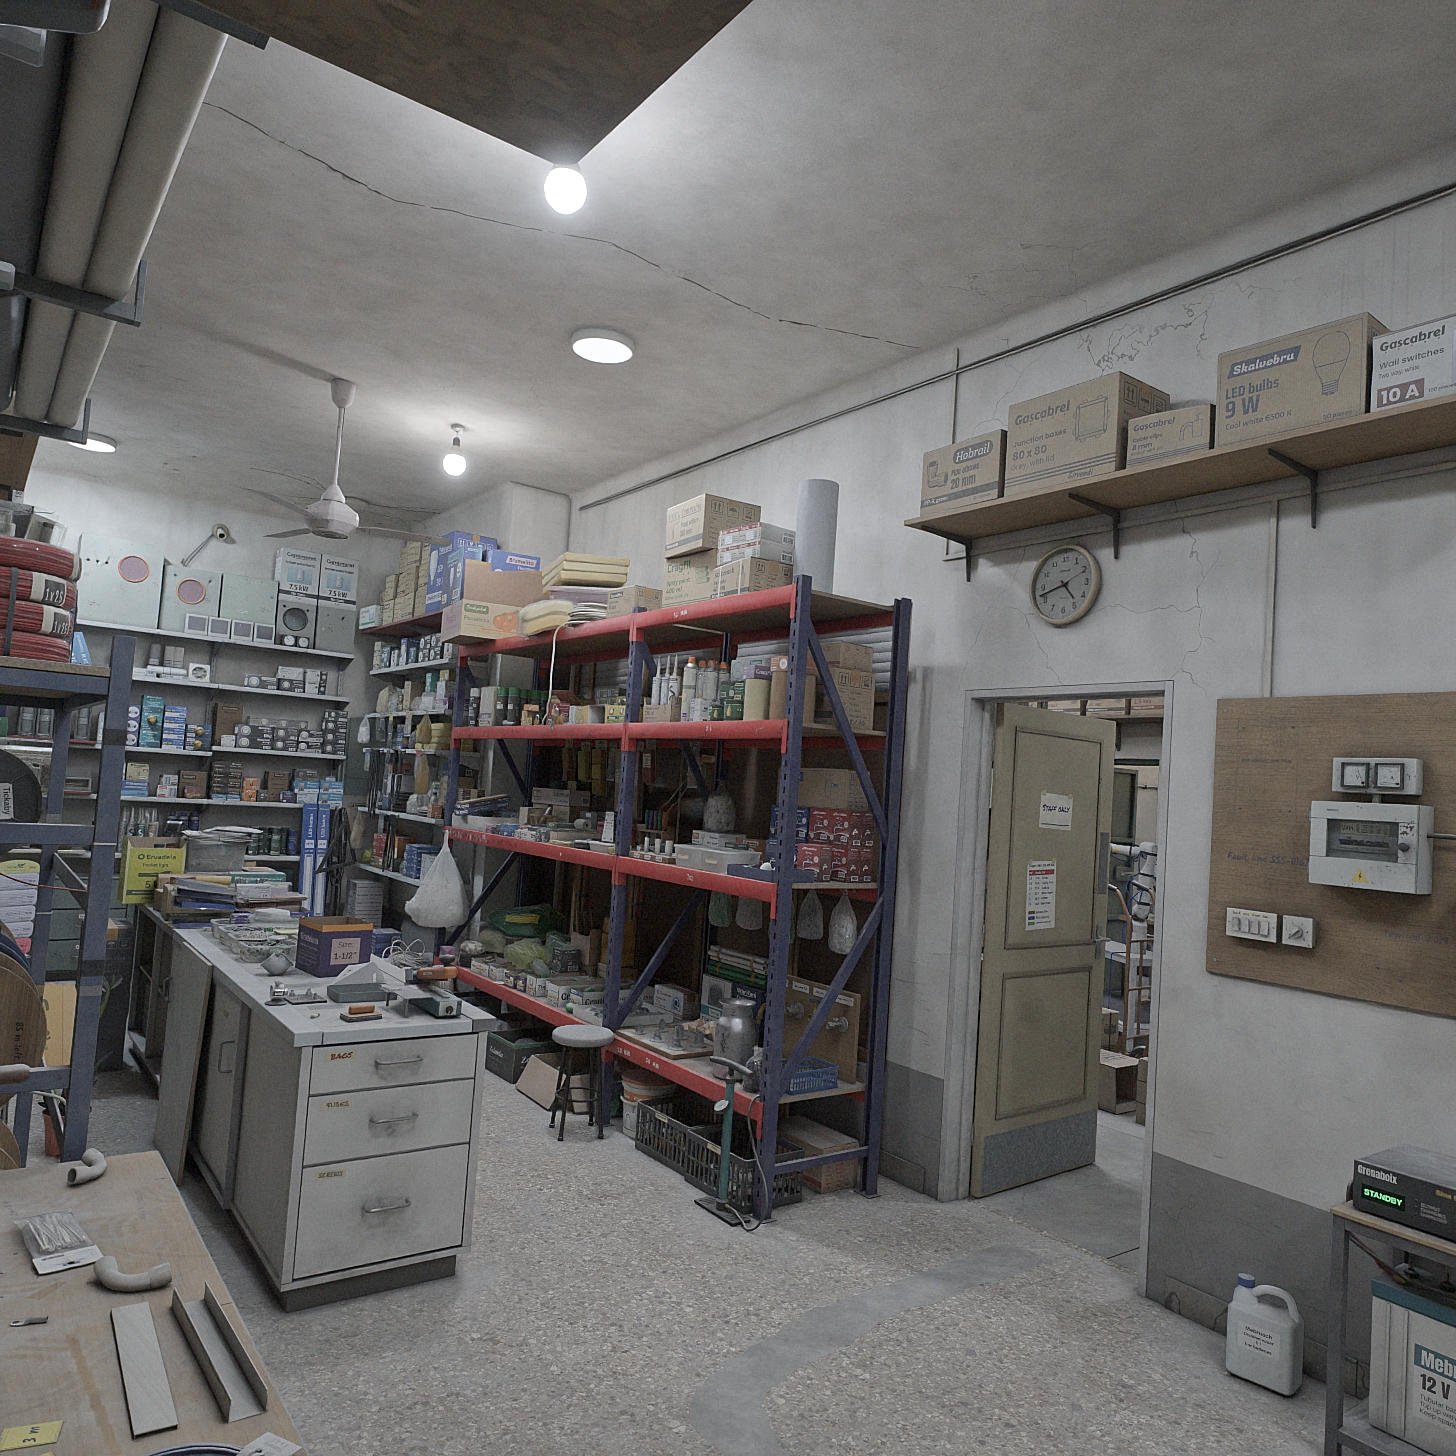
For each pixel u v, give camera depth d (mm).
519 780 6972
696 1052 4567
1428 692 2961
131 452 7034
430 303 4492
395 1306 3107
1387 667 3066
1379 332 2949
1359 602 3143
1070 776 4675
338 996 3446
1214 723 3472
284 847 8110
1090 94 2914
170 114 1379
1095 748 4801
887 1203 4162
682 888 5973
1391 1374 2635
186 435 6578
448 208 3726
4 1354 1253
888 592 4756
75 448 7028
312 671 8090
